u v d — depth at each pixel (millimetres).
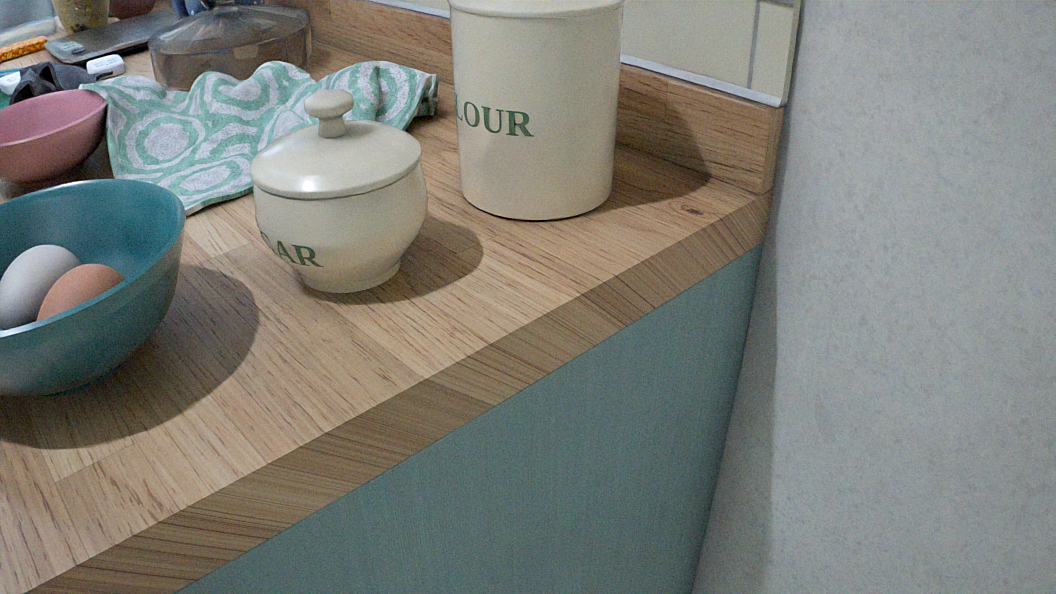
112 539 263
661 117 535
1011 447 440
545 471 451
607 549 561
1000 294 413
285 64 623
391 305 395
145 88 586
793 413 573
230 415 323
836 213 481
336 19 809
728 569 702
